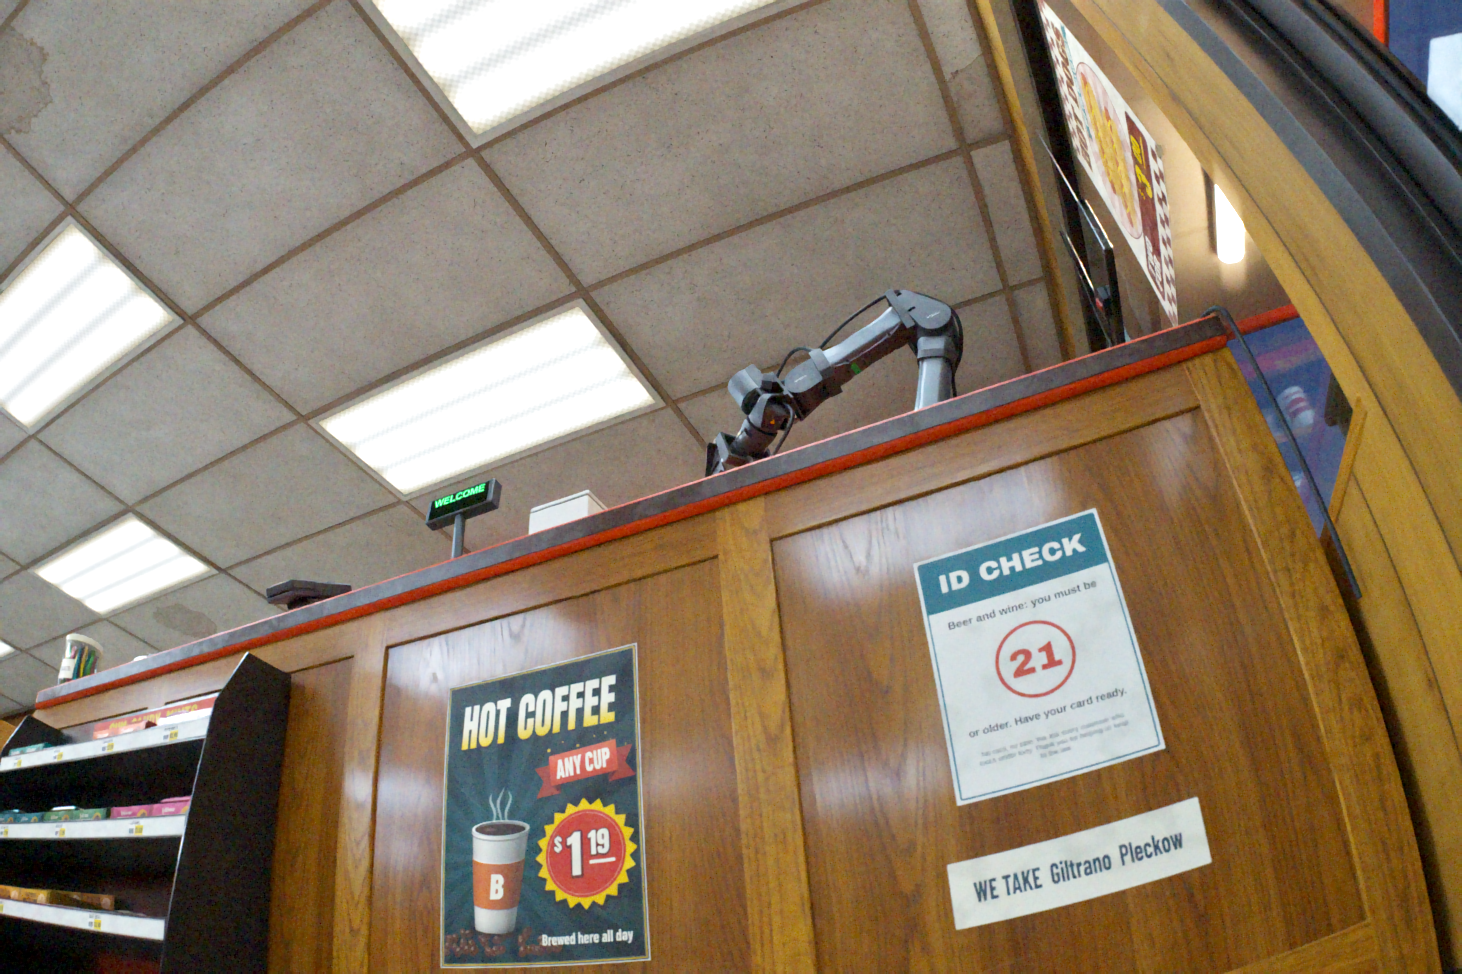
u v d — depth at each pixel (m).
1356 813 0.670
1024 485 1.032
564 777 1.080
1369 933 0.601
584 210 2.550
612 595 1.200
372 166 2.340
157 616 4.337
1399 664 0.684
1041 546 0.983
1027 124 2.136
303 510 3.631
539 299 2.815
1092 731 0.850
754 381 1.613
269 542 3.810
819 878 0.888
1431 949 0.556
